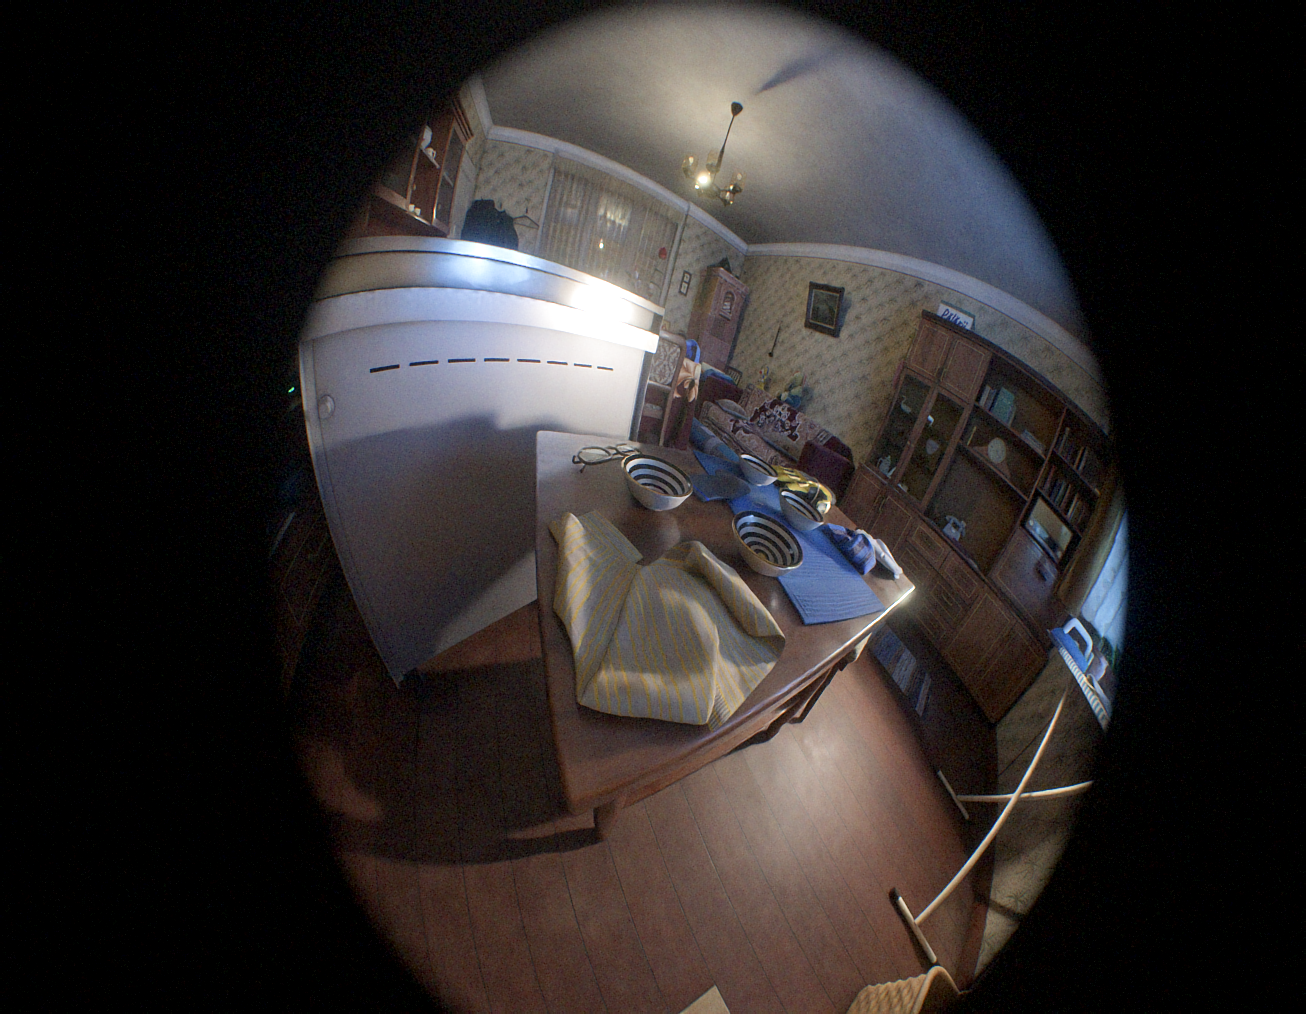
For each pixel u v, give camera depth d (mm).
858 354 2625
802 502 530
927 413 1871
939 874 620
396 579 413
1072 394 808
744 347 4225
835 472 2574
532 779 585
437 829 382
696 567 275
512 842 462
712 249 3692
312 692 304
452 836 394
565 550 215
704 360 4095
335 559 484
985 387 1528
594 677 159
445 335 335
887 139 857
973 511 1763
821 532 539
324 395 171
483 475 534
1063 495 963
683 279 3785
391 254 181
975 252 1106
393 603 419
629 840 580
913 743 1118
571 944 366
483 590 656
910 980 264
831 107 876
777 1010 341
